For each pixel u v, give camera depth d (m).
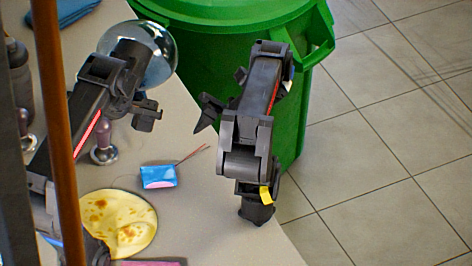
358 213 3.596
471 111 3.912
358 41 4.151
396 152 3.777
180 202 2.399
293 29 3.218
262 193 2.312
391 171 3.719
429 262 3.465
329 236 3.532
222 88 3.301
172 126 2.550
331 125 3.859
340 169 3.723
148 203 2.386
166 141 2.519
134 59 2.042
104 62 1.981
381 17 4.245
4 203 0.810
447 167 3.733
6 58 0.727
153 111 2.165
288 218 3.580
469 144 3.805
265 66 2.151
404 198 3.640
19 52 2.415
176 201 2.401
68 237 0.884
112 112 2.102
